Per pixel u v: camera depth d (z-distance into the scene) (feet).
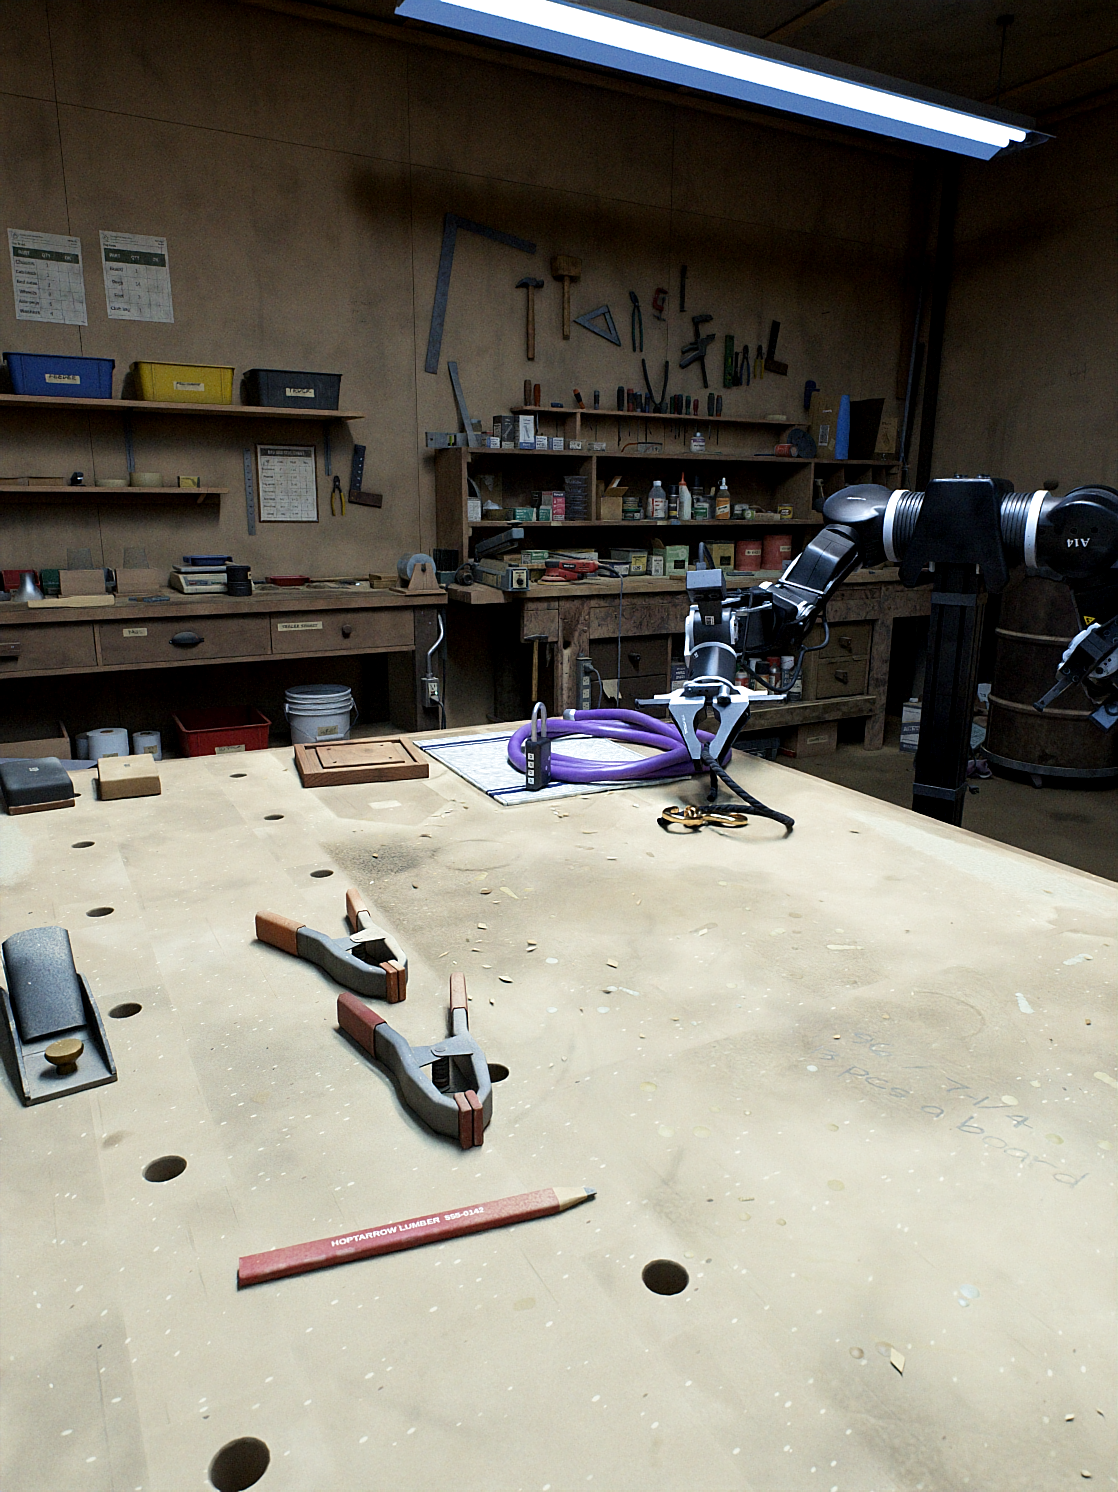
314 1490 1.194
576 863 3.221
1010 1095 1.998
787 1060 2.114
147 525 12.092
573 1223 1.635
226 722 12.479
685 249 14.829
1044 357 15.310
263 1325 1.430
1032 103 14.480
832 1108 1.949
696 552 16.056
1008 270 15.677
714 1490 1.199
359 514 13.316
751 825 3.616
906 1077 2.056
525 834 3.497
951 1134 1.873
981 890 3.039
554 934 2.706
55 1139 1.834
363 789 4.007
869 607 15.450
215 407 11.393
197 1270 1.529
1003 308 15.826
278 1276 1.509
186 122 11.388
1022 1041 2.197
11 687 11.756
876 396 17.230
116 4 10.835
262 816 3.663
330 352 12.692
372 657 13.650
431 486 13.715
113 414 11.662
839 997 2.381
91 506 11.756
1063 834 12.222
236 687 13.020
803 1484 1.207
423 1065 1.939
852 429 16.665
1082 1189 1.728
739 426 15.980
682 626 13.802
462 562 13.198
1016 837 12.095
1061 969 2.534
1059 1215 1.665
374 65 12.220
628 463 15.098
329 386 12.025
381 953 2.500
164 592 11.606
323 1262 1.529
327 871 3.155
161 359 11.781
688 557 16.001
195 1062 2.085
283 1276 1.518
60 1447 1.245
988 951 2.631
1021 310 15.559
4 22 10.405
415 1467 1.224
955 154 16.158
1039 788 14.123
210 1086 2.001
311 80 11.919
